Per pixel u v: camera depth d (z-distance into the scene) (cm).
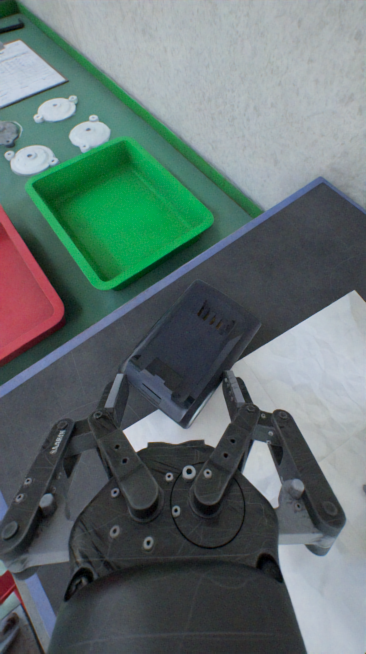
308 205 27.5
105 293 38.5
